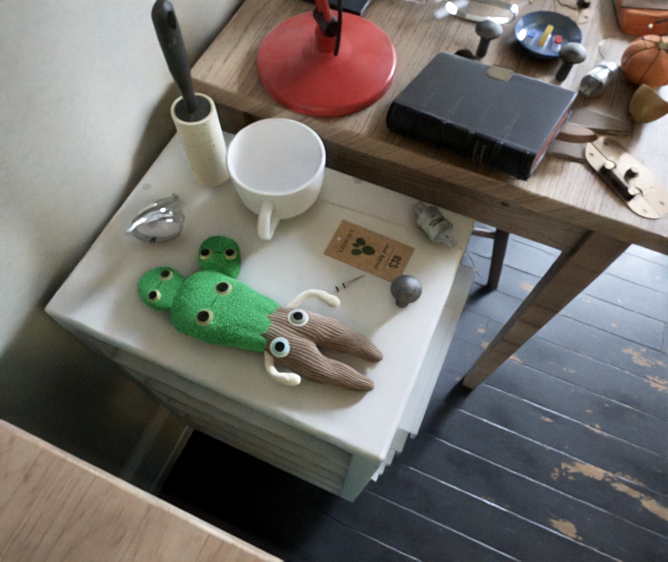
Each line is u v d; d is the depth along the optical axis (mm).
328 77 610
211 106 553
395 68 630
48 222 559
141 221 540
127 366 672
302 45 630
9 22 432
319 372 504
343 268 580
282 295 565
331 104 600
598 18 688
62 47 490
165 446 1094
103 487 339
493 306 1323
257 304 525
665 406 1212
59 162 541
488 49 662
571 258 662
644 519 1106
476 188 594
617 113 615
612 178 567
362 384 506
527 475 1144
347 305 560
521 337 902
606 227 562
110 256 585
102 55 541
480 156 540
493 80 580
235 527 1097
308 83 609
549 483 1137
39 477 341
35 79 476
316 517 1106
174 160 645
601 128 601
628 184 565
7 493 337
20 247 535
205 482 1136
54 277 601
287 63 622
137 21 570
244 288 537
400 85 634
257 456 1101
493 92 569
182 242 594
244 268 579
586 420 1197
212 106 545
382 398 516
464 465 1153
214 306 524
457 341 1281
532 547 1082
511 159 522
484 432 1184
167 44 459
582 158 582
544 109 547
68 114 528
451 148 557
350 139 612
